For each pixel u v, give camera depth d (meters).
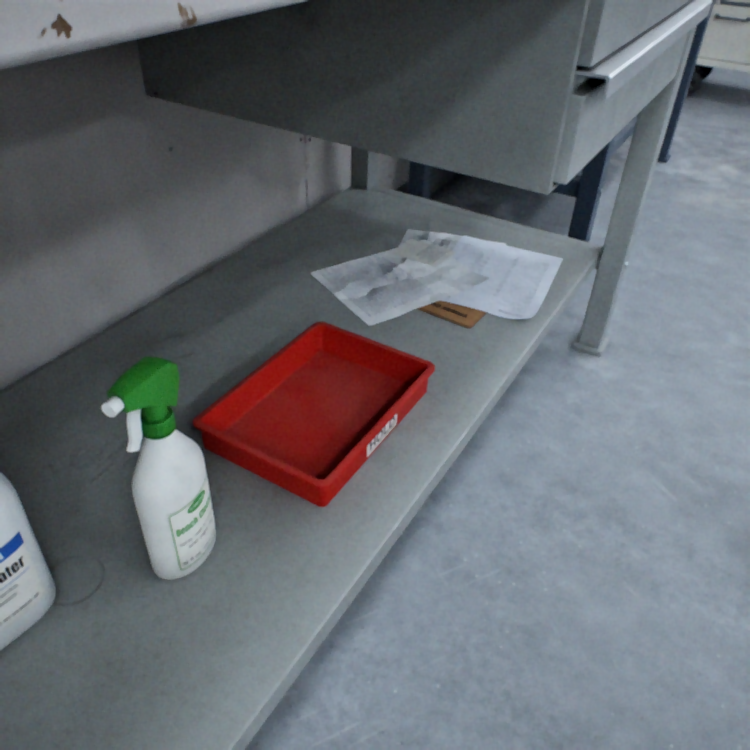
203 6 0.191
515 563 1.085
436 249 1.407
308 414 0.989
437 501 1.184
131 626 0.716
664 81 1.090
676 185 2.380
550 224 2.093
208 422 0.919
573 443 1.312
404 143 0.830
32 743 0.620
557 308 1.250
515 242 1.457
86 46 0.165
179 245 1.313
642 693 0.923
